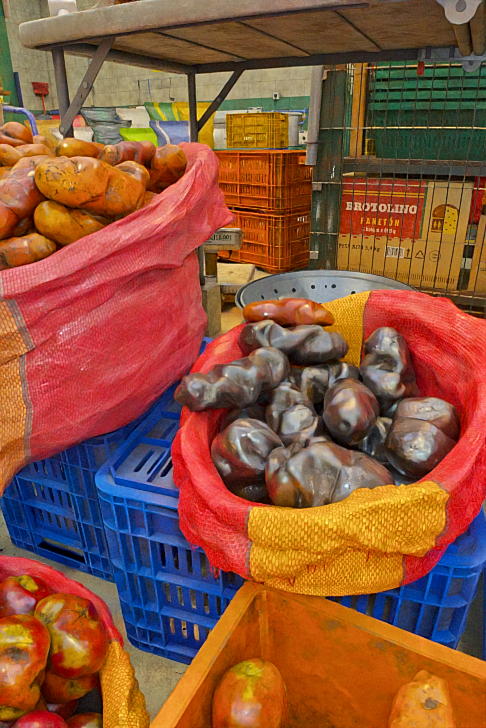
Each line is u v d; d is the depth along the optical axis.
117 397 0.560
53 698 0.487
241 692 0.352
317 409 0.604
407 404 0.499
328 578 0.401
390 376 0.550
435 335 0.548
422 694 0.292
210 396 0.490
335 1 0.729
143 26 0.875
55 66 1.032
